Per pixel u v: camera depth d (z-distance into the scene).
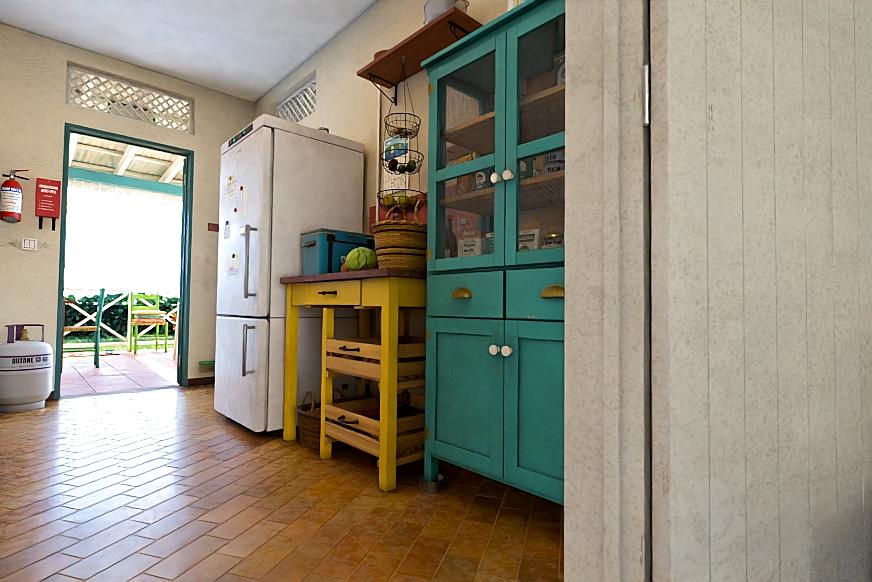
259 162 2.473
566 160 0.889
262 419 2.427
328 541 1.392
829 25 0.929
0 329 3.158
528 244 1.618
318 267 2.369
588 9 0.864
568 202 0.883
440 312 1.743
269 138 2.478
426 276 1.895
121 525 1.478
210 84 4.032
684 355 0.739
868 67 0.982
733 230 0.795
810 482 0.863
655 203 0.758
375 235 1.929
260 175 2.457
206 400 3.410
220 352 2.846
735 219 0.798
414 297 1.894
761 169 0.829
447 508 1.630
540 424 1.408
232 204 2.767
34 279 3.284
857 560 0.918
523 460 1.450
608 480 0.796
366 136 2.960
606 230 0.813
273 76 3.878
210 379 4.082
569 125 0.887
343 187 2.794
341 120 3.200
